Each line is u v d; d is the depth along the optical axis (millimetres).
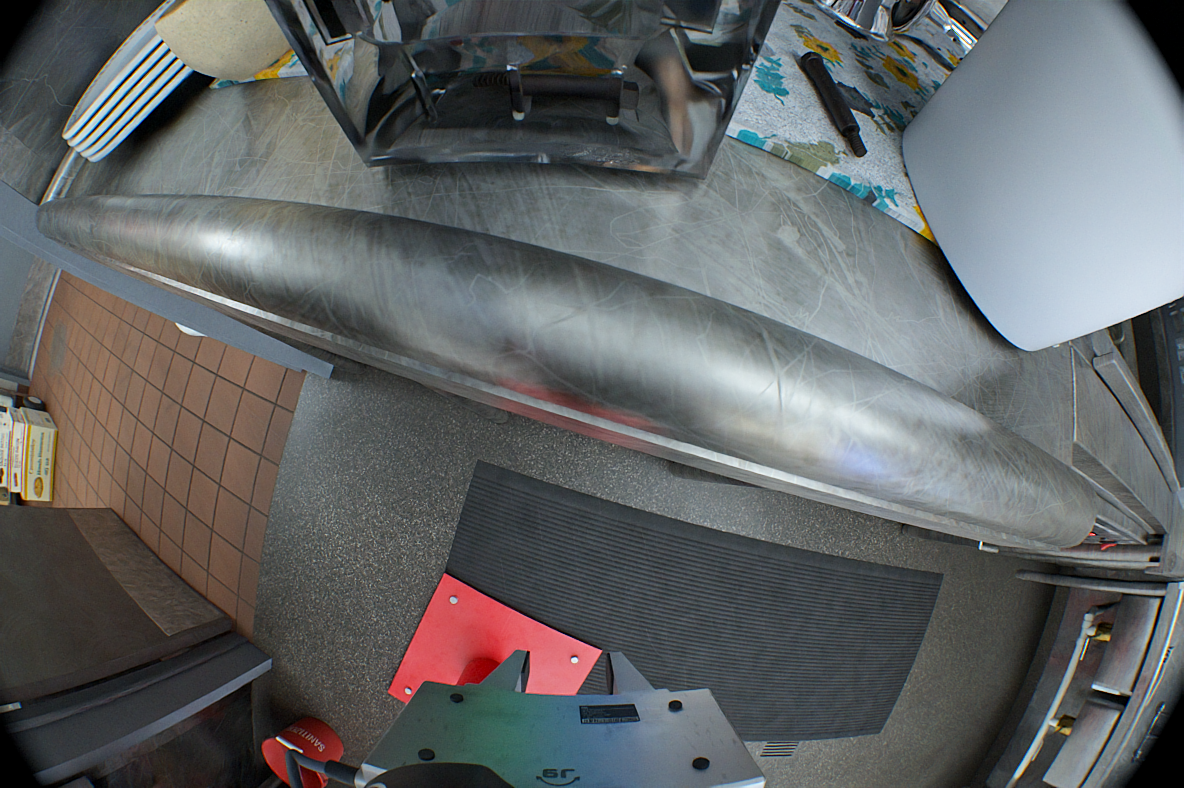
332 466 942
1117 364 102
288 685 819
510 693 152
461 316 88
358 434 958
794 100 133
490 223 123
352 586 890
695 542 926
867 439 84
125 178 135
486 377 99
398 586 896
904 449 84
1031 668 785
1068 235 60
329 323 98
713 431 91
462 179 126
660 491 951
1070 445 114
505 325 87
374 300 89
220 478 923
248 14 91
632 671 200
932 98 106
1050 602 856
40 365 953
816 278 122
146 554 804
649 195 126
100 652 318
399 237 90
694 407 89
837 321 120
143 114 122
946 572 908
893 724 812
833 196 129
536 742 116
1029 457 84
